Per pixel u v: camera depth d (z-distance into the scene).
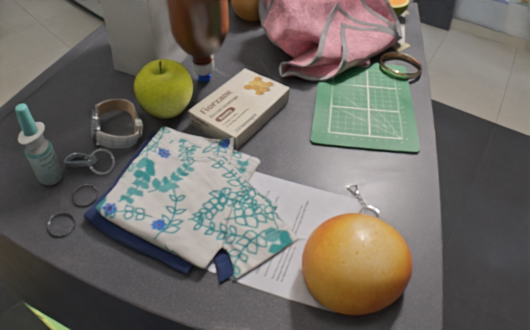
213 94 0.501
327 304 0.251
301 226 0.344
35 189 0.377
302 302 0.272
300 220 0.350
